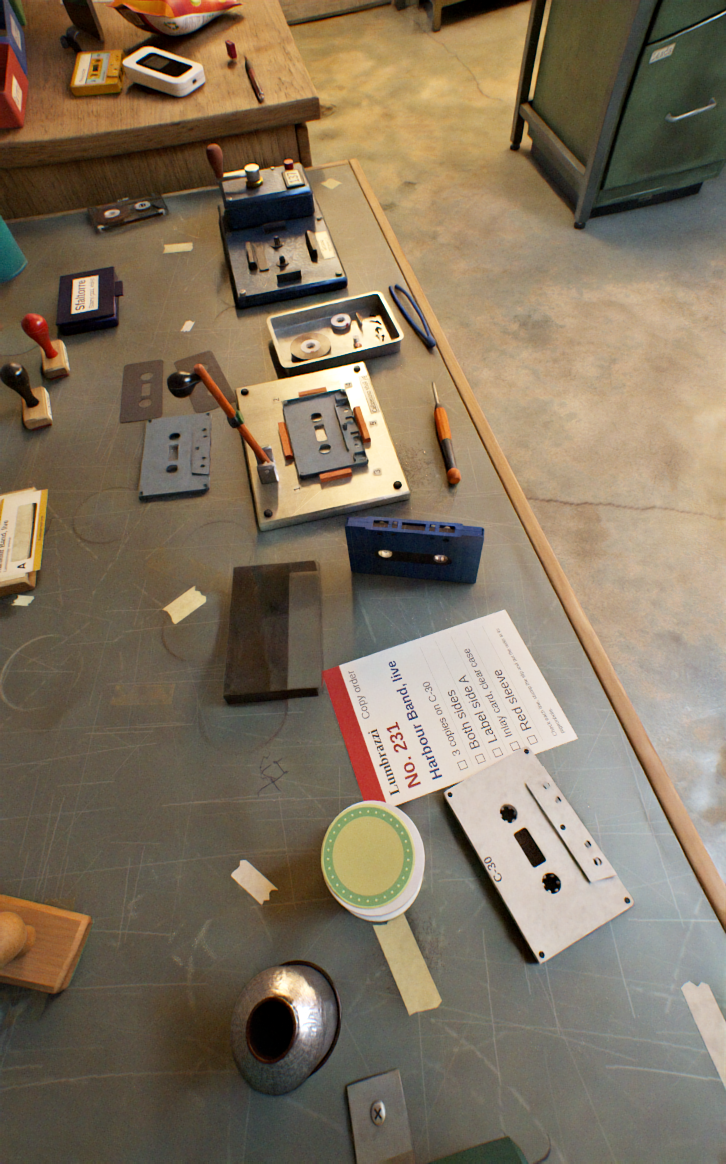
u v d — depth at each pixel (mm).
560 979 332
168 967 349
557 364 1859
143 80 853
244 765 408
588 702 414
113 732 427
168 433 584
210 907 363
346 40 3393
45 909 356
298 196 741
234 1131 312
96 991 346
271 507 514
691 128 2062
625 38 1842
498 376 1851
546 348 1904
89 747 423
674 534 1491
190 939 355
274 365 634
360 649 448
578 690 419
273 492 523
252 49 918
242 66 890
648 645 1338
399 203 2450
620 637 1353
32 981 337
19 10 966
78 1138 318
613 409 1738
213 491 545
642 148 2066
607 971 333
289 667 444
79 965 353
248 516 526
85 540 524
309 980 292
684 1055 316
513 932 345
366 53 3288
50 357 644
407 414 580
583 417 1730
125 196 873
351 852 326
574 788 385
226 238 751
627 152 2063
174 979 345
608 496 1570
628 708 409
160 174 860
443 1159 289
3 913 330
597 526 1521
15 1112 326
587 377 1818
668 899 349
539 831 364
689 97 1991
